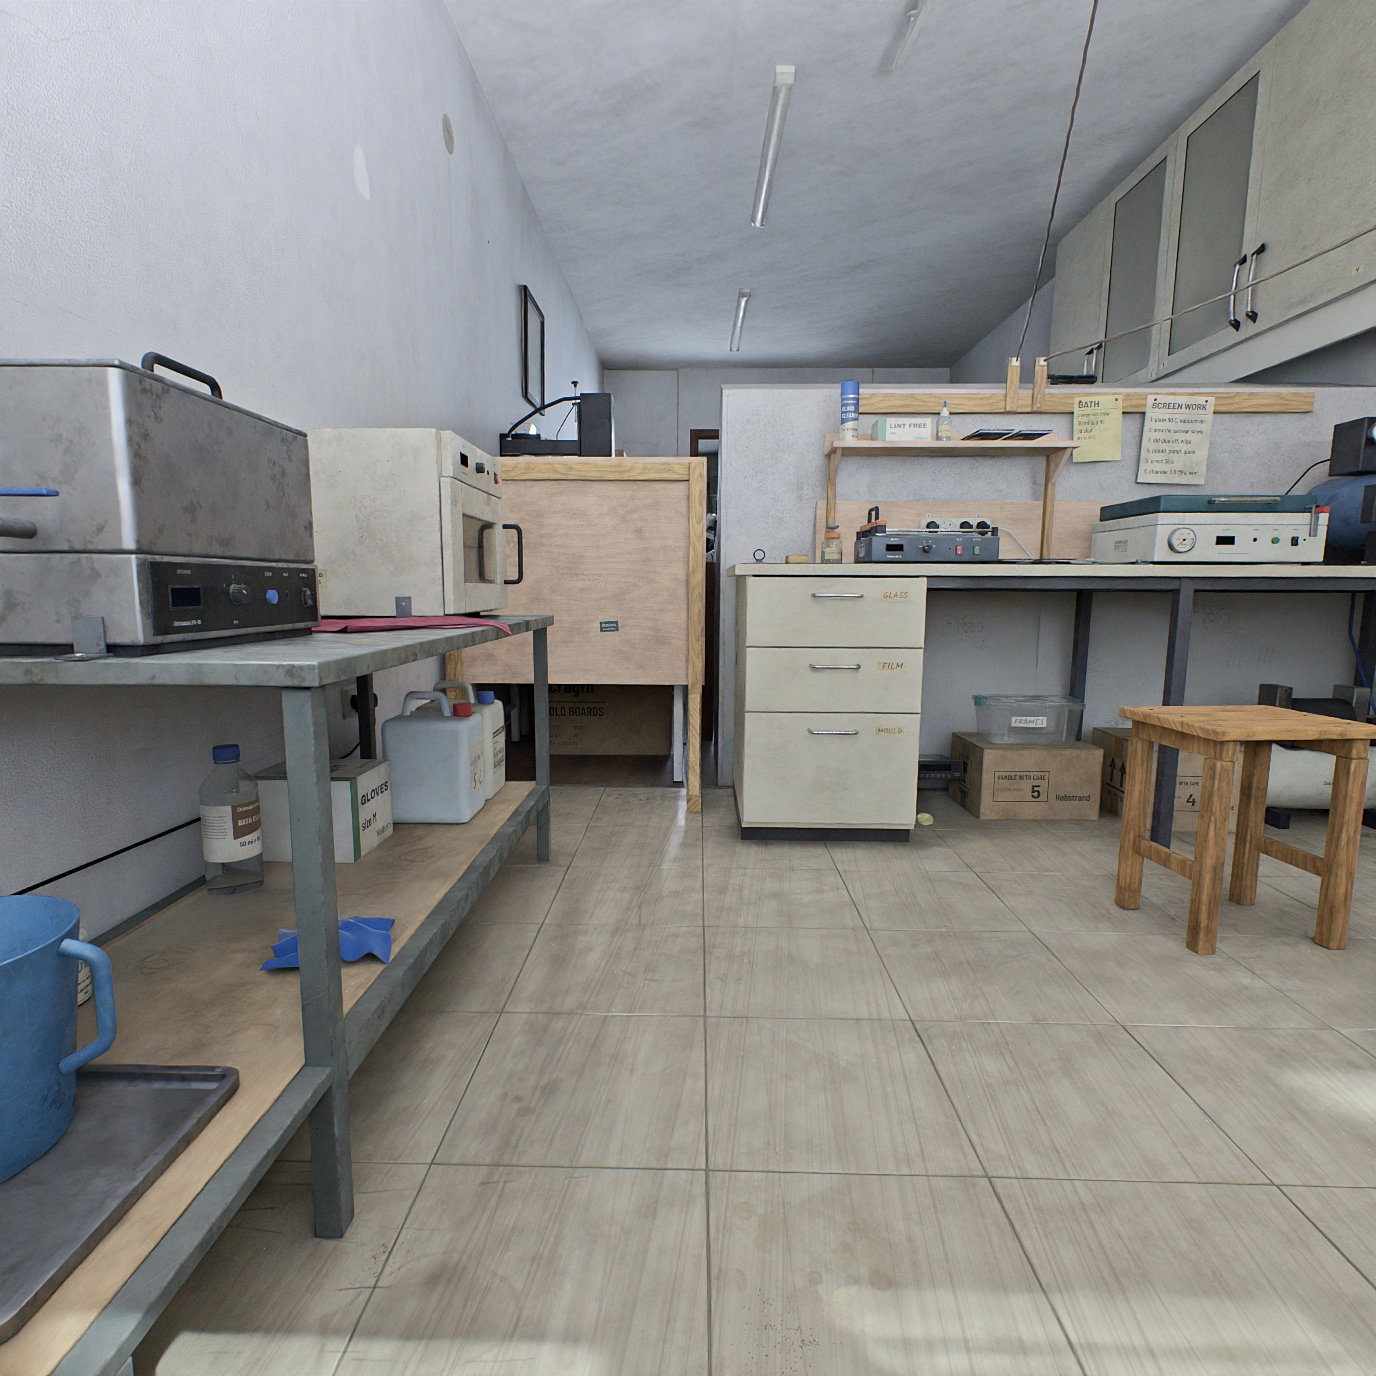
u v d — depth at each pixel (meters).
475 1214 0.859
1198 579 1.972
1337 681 2.601
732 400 2.529
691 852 2.027
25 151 1.008
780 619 1.987
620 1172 0.921
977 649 2.617
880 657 1.994
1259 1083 1.094
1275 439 2.502
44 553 0.743
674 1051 1.160
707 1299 0.760
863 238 4.385
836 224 4.217
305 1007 0.791
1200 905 1.465
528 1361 0.697
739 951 1.479
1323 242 2.387
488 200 3.180
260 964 1.009
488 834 1.539
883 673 1.999
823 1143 0.971
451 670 2.592
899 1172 0.923
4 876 0.984
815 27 2.739
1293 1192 0.898
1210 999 1.316
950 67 2.946
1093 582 1.979
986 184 3.795
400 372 2.262
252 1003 0.915
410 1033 1.203
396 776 1.578
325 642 0.965
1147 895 1.761
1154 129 3.340
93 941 1.075
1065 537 2.506
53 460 0.728
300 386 1.698
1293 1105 1.048
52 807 1.056
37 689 1.030
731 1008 1.279
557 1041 1.184
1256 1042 1.193
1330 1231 0.844
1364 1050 1.178
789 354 6.574
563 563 2.580
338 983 0.809
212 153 1.390
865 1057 1.148
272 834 1.377
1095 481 2.534
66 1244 0.561
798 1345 0.713
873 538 2.003
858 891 1.773
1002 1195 0.889
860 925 1.595
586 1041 1.184
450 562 1.464
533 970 1.402
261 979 0.971
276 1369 0.690
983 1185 0.904
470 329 2.945
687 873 1.878
